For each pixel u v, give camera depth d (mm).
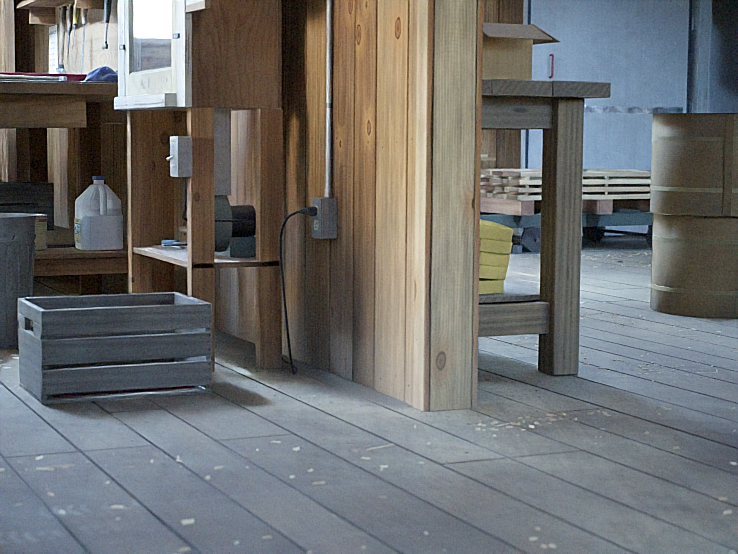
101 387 3692
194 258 4108
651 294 5777
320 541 2429
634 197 8770
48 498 2702
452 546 2407
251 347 4627
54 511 2609
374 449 3150
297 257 4354
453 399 3606
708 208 5490
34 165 6942
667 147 5585
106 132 6401
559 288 4125
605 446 3198
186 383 3785
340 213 4046
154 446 3160
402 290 3697
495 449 3156
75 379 3662
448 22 3507
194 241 4104
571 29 9849
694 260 5530
